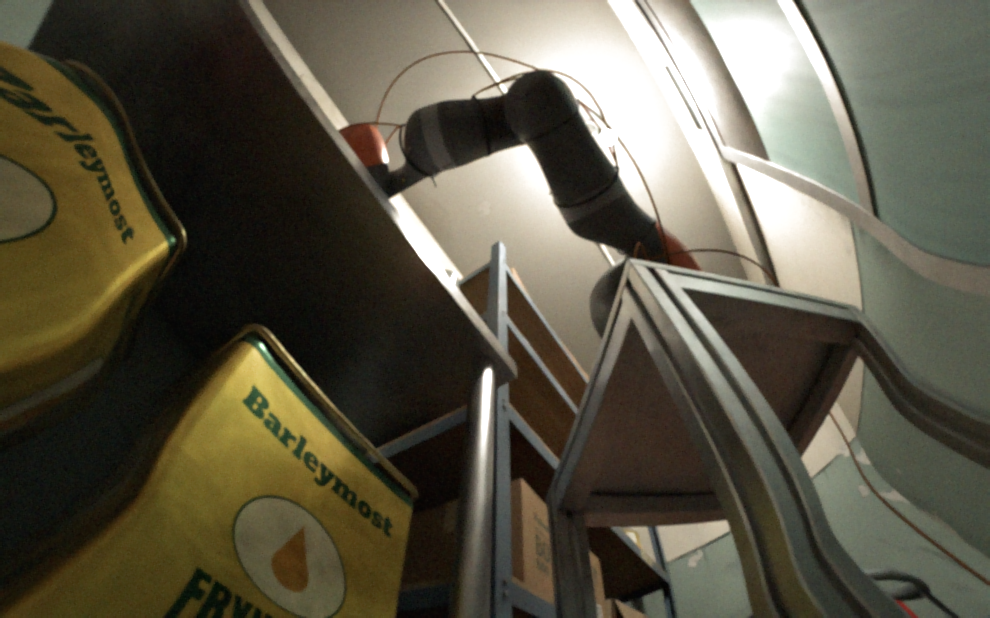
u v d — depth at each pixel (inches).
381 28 76.50
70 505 13.32
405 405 28.98
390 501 14.35
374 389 28.46
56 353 5.59
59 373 6.26
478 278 59.86
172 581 5.11
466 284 60.24
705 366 10.76
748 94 46.15
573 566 18.39
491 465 19.57
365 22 75.81
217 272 24.98
